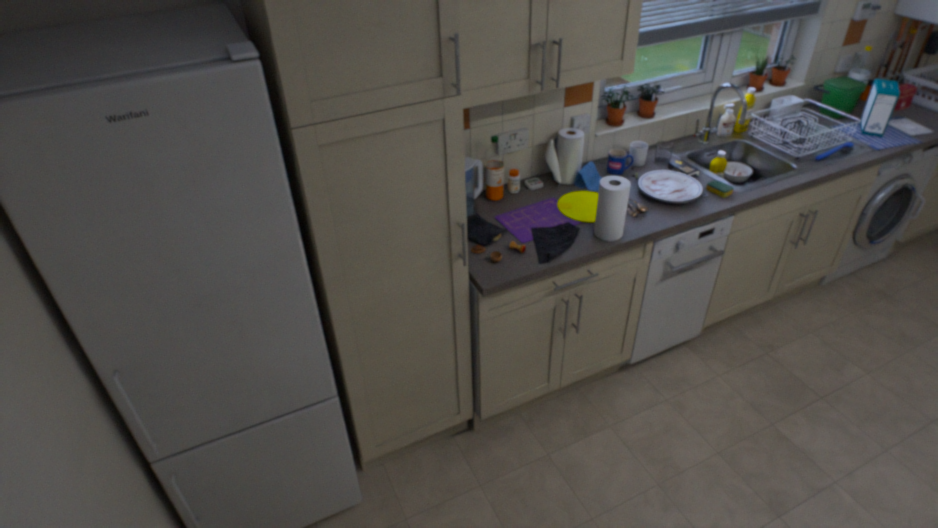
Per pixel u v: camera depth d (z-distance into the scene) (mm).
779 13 2887
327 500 2239
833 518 2281
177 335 1581
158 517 1821
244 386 1774
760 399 2767
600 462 2516
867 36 3253
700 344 3069
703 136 2917
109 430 1611
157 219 1394
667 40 2666
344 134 1598
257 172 1443
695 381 2867
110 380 1562
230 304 1604
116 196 1325
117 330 1496
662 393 2812
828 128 3006
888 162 2993
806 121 3129
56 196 1269
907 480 2401
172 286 1501
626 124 2811
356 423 2229
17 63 1334
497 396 2499
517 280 2111
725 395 2792
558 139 2553
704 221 2425
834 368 2909
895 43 3308
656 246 2418
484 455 2559
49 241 1311
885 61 3451
